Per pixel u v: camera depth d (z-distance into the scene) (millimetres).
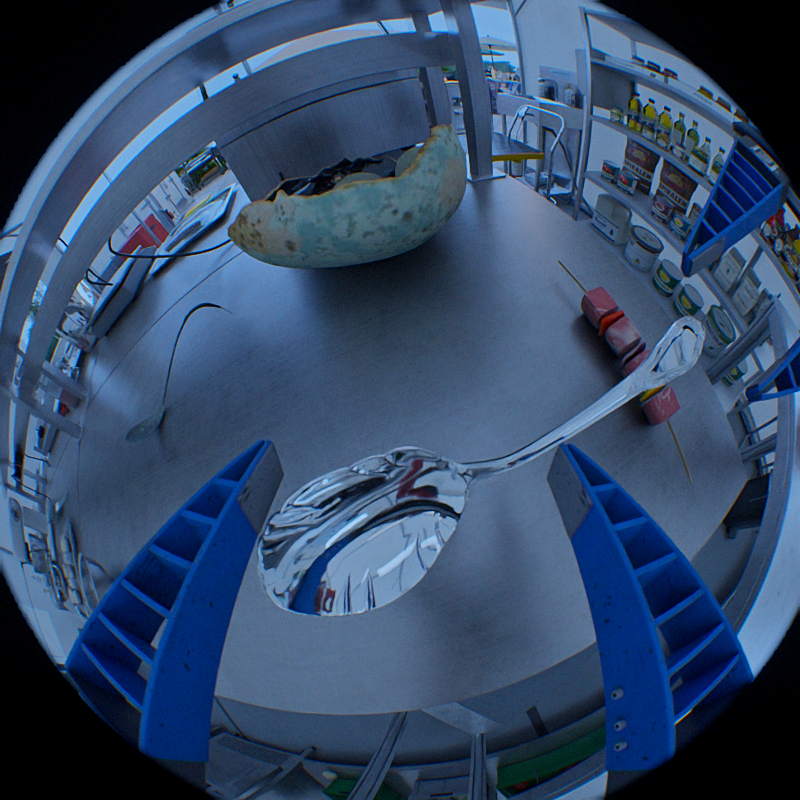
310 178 295
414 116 357
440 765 367
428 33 116
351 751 531
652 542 52
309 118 298
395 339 257
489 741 505
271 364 275
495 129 2572
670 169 538
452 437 215
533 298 250
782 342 126
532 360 226
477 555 179
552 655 133
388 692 140
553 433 89
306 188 300
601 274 249
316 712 130
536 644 141
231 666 154
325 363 261
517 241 283
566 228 284
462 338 245
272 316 303
